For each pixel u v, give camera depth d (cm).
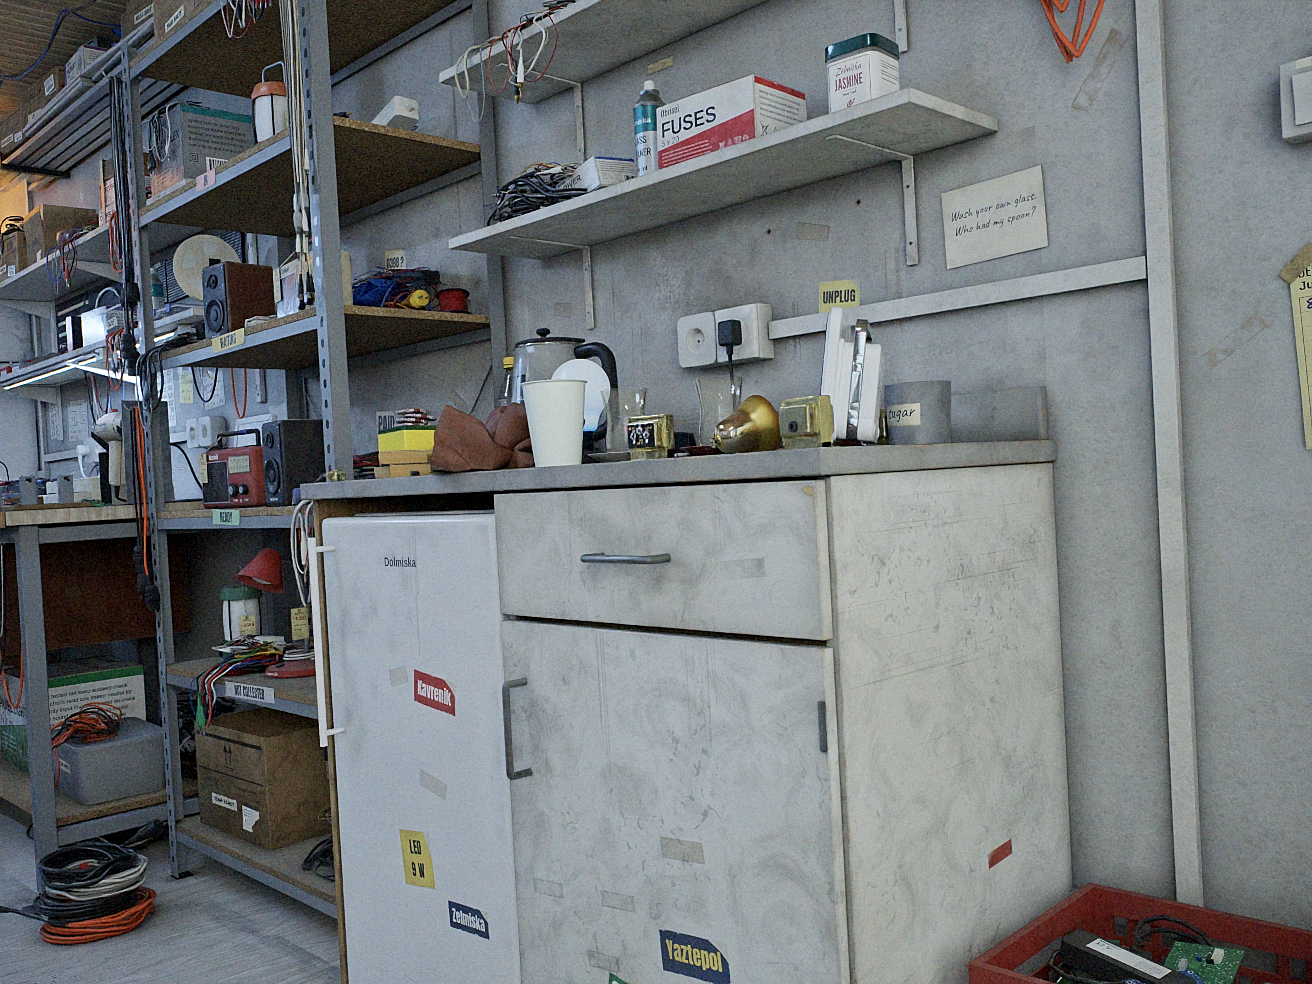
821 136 148.5
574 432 149.3
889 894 119.9
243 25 214.7
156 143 290.9
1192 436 135.3
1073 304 145.0
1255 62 128.3
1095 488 144.1
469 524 159.2
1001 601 137.6
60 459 433.1
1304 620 127.6
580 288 213.2
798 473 114.8
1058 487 147.7
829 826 114.6
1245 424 131.0
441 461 156.0
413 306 240.7
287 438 228.9
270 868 230.5
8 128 391.0
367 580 180.0
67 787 282.9
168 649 268.5
